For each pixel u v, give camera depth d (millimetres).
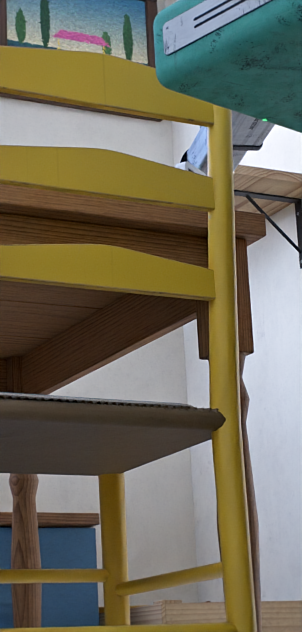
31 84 1541
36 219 1721
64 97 1557
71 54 1577
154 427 1542
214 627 1502
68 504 3032
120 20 3415
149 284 1570
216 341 1599
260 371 2963
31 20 3294
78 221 1748
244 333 1809
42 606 2492
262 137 1976
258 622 1717
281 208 2925
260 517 2918
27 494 2380
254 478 2951
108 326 2127
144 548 3090
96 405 1506
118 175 1576
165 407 1547
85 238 1746
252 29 1312
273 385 2913
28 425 1492
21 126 3222
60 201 1709
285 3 1280
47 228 1725
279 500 2858
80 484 3058
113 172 1574
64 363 2265
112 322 2115
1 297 2067
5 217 1701
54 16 3328
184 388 3245
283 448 2860
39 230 1719
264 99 1447
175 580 1665
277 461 2877
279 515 2854
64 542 2544
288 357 2870
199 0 1371
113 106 1587
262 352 2962
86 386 3127
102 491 1858
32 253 1508
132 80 1608
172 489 3161
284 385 2875
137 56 3411
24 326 2238
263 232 1842
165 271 1585
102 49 3368
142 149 3363
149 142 3378
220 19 1342
